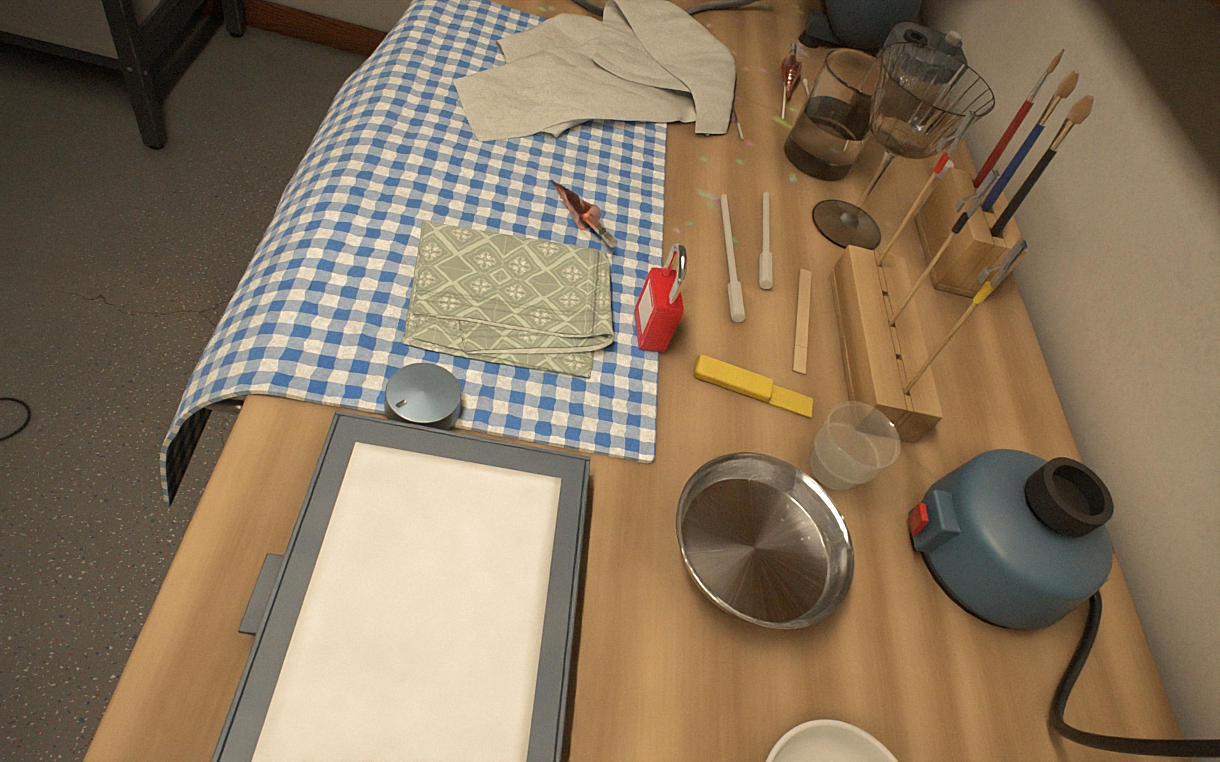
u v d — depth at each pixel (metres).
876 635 0.457
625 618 0.425
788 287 0.625
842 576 0.446
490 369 0.498
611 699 0.397
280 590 0.365
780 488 0.487
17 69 1.798
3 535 1.201
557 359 0.511
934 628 0.470
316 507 0.393
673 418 0.516
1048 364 0.663
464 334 0.502
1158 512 0.528
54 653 1.124
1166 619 0.506
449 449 0.432
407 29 0.705
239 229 1.678
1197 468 0.505
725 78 0.753
